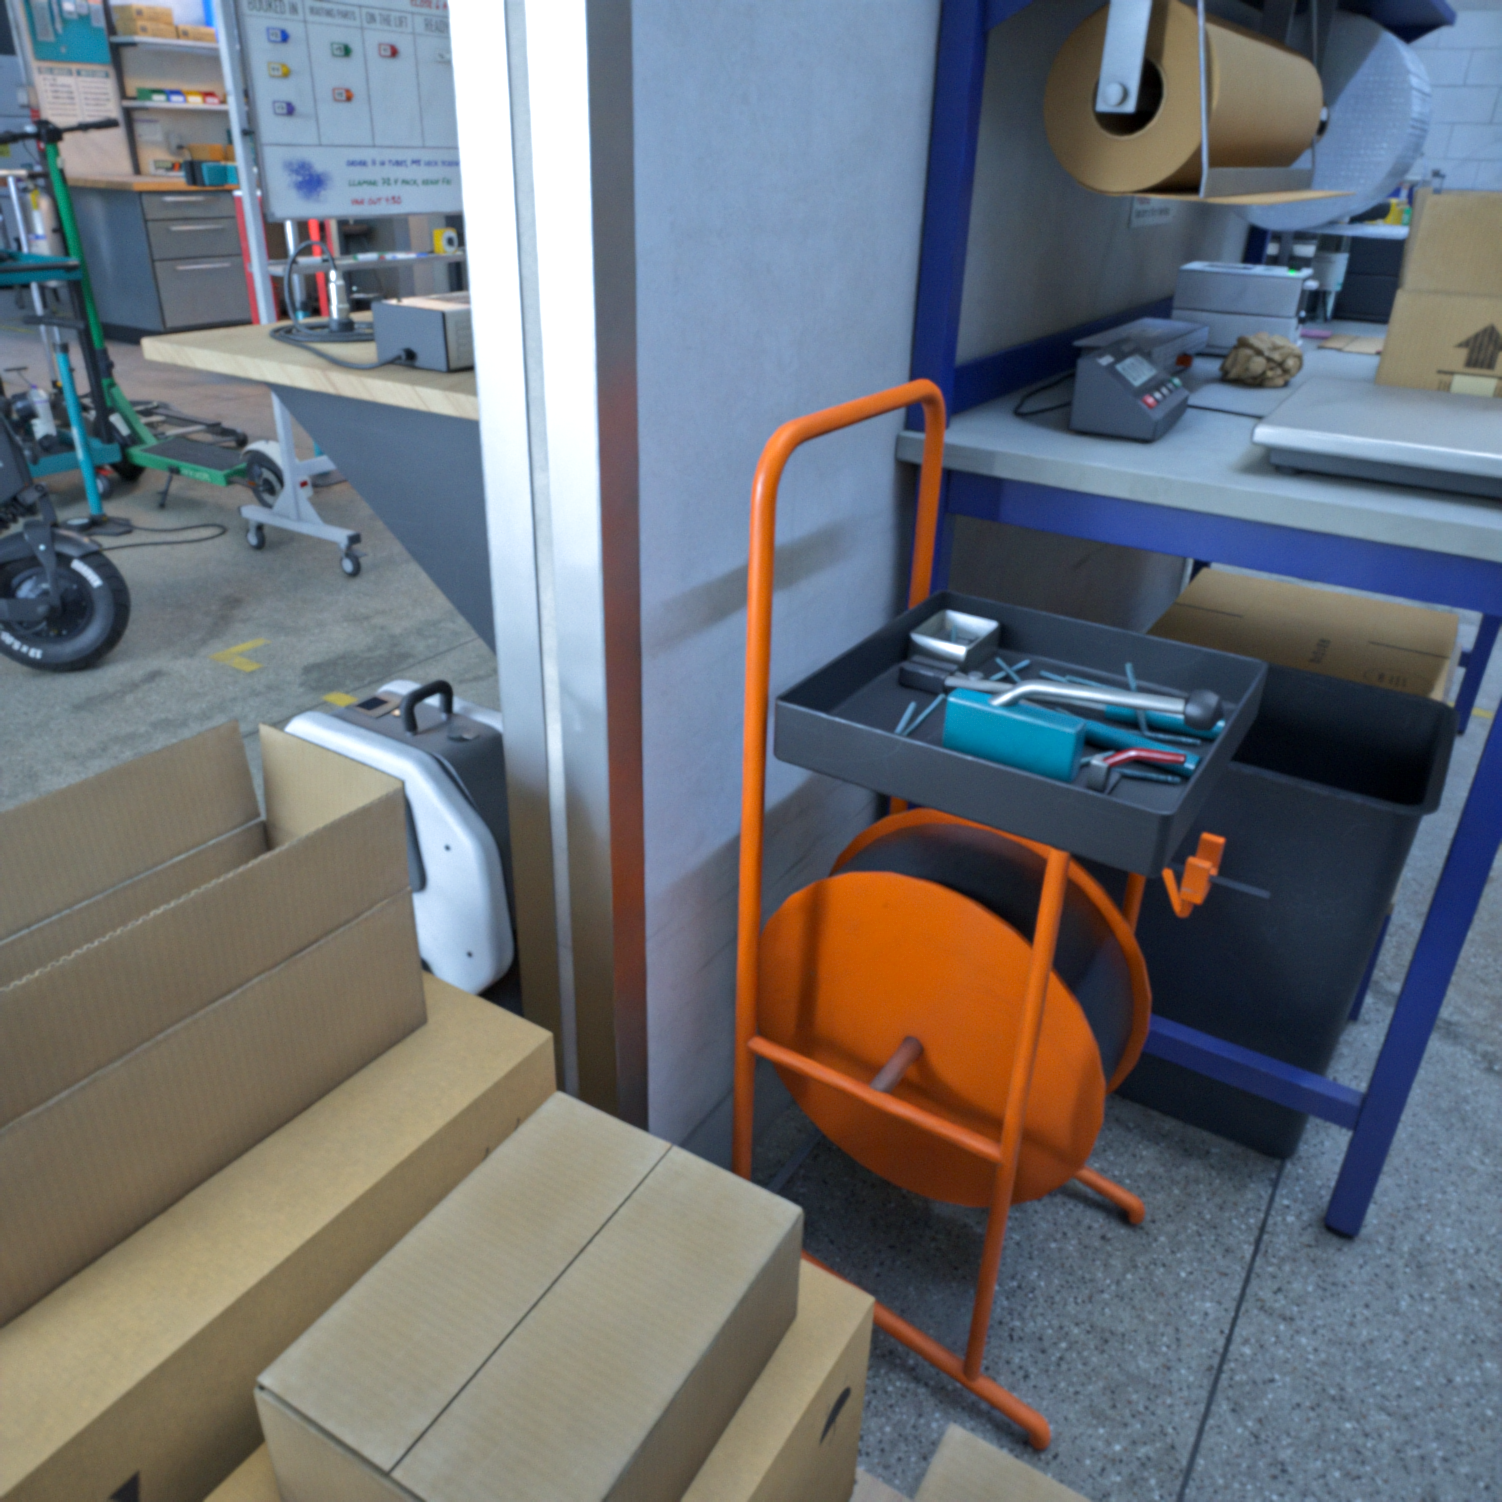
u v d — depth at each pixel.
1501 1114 1.678
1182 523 1.266
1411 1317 1.379
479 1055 1.040
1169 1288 1.405
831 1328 0.922
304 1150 0.938
